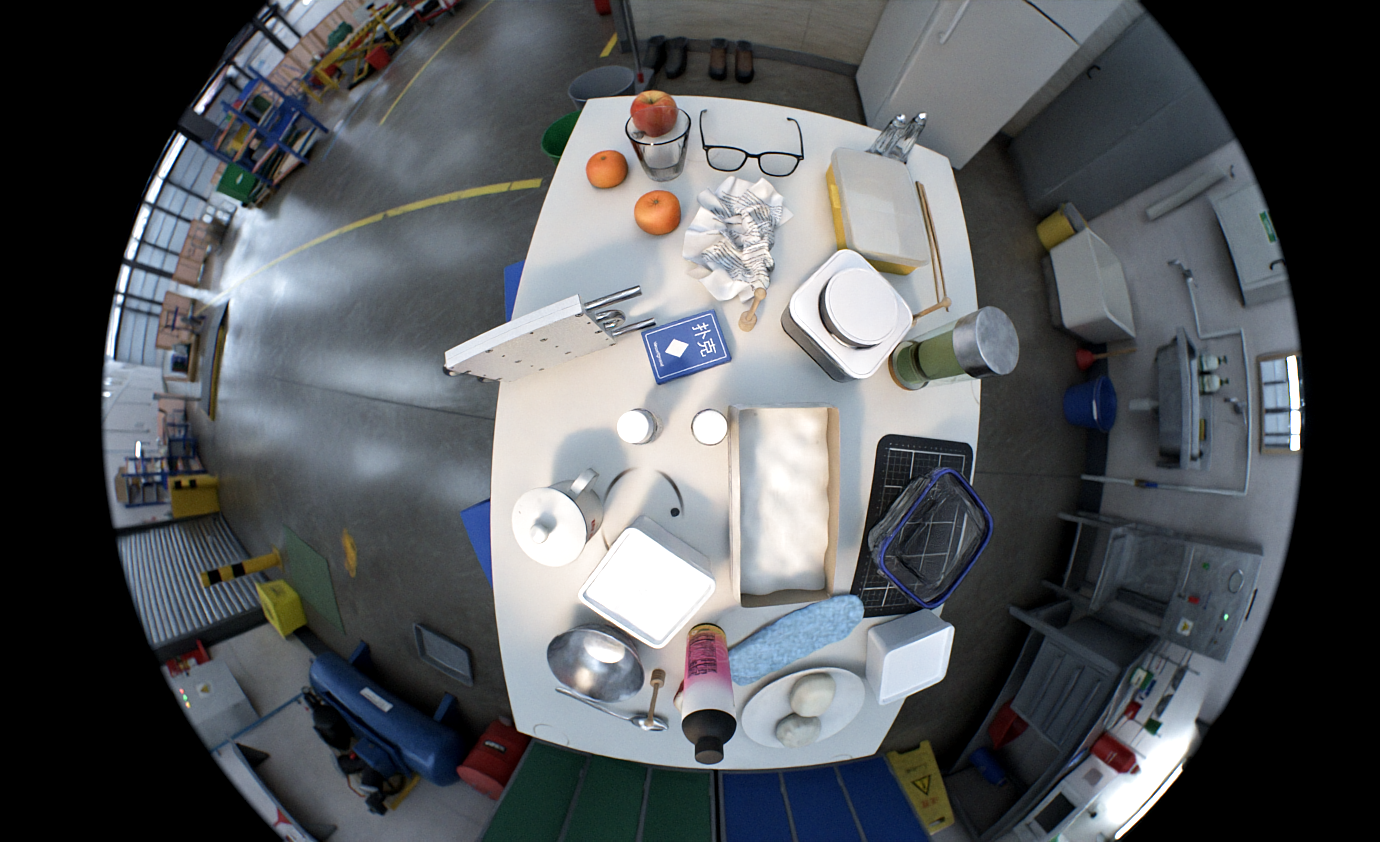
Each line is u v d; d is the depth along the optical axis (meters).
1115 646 0.467
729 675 0.307
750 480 0.378
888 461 0.411
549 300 0.420
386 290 1.174
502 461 0.412
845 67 1.164
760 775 0.996
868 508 0.409
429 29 1.312
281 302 1.180
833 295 0.339
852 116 1.210
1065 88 0.509
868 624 0.405
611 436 0.414
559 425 0.414
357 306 1.172
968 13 0.327
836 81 1.222
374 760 0.451
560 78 1.221
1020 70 0.431
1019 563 1.132
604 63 1.225
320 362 1.162
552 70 1.226
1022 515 1.141
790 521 0.372
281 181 1.248
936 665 0.336
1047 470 1.149
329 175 1.221
